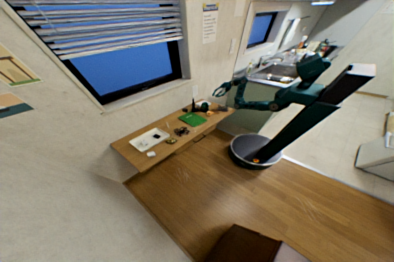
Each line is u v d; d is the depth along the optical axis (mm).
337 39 2212
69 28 471
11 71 427
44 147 638
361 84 523
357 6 1885
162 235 906
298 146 1639
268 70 1731
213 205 1184
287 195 1219
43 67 469
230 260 590
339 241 967
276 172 1394
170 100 1025
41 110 542
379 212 1090
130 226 685
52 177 557
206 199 1224
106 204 700
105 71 713
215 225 1073
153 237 773
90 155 850
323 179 1316
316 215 1093
